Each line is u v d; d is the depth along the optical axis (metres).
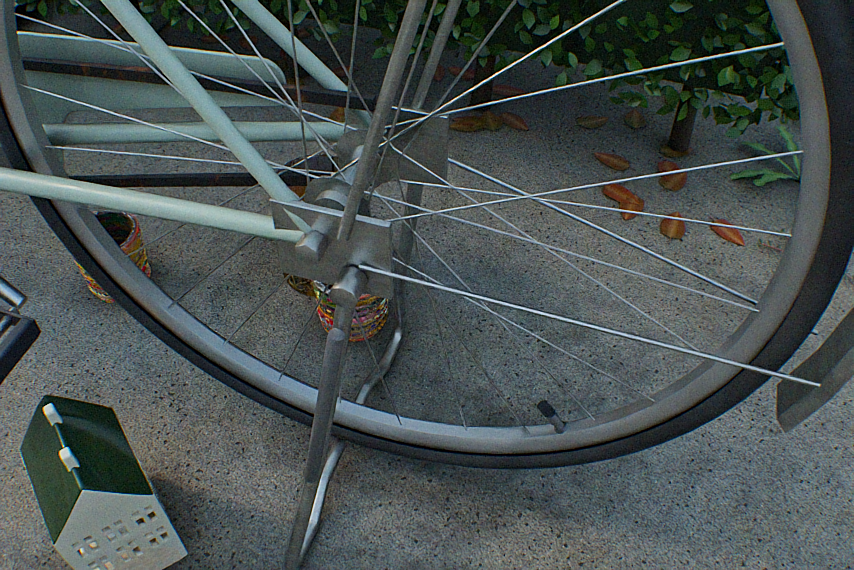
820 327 0.890
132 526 0.613
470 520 0.724
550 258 0.973
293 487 0.749
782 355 0.475
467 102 1.223
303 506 0.626
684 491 0.741
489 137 1.156
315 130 0.567
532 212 1.035
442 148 0.551
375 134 0.396
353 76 1.280
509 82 1.267
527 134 1.162
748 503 0.729
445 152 0.552
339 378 0.540
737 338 0.502
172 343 0.721
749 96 0.882
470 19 0.948
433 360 0.860
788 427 0.515
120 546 0.621
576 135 1.161
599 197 1.058
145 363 0.855
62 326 0.893
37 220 1.029
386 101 0.379
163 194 1.065
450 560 0.695
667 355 0.863
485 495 0.743
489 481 0.754
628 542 0.705
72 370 0.847
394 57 0.359
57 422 0.587
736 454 0.770
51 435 0.587
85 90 0.622
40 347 0.870
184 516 0.724
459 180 1.083
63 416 0.600
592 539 0.708
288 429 0.796
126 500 0.585
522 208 1.041
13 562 0.683
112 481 0.578
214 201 1.053
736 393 0.514
